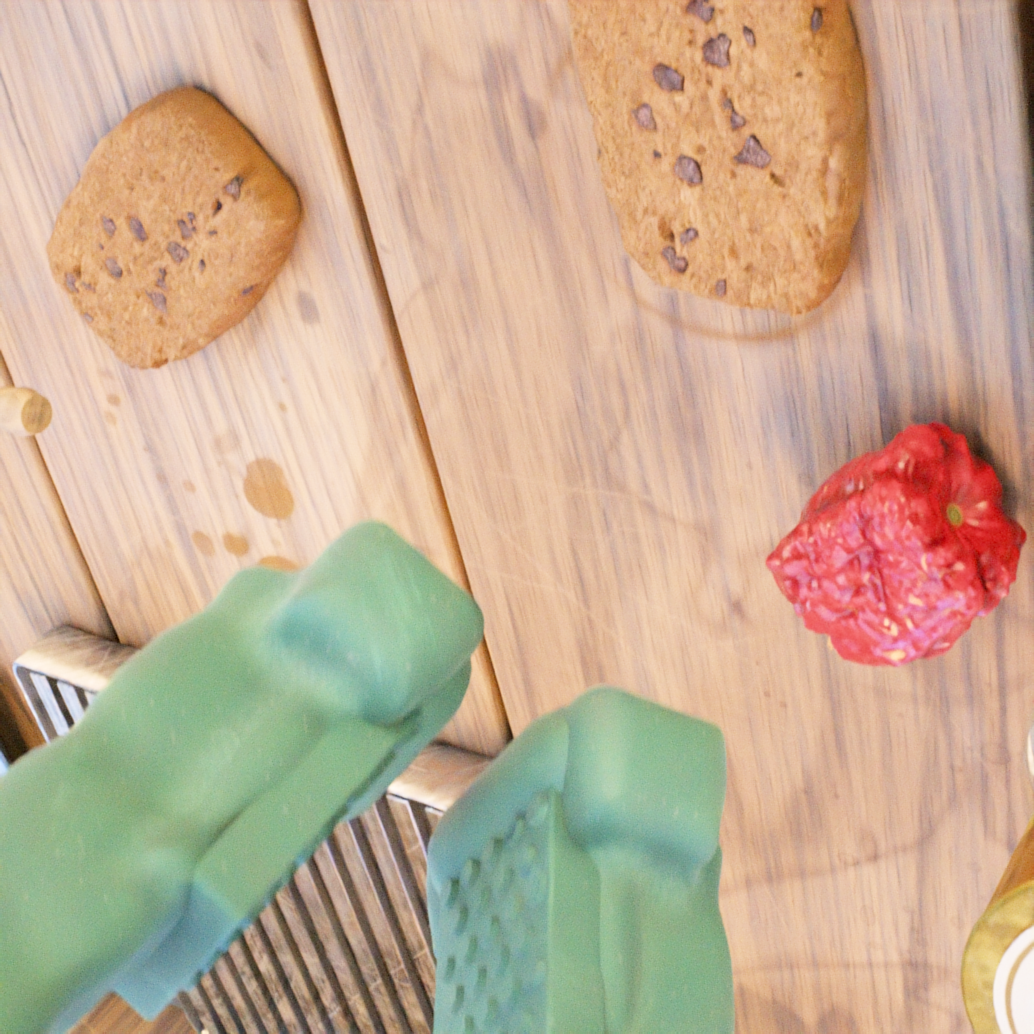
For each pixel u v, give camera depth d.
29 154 0.401
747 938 0.427
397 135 0.335
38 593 0.523
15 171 0.408
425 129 0.330
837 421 0.318
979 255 0.281
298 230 0.367
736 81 0.270
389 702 0.153
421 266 0.353
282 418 0.407
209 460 0.433
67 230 0.387
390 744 0.155
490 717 0.432
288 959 0.527
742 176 0.280
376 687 0.153
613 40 0.278
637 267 0.322
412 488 0.396
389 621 0.154
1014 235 0.275
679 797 0.159
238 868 0.139
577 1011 0.147
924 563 0.286
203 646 0.152
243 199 0.352
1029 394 0.292
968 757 0.349
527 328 0.347
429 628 0.155
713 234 0.290
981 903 0.373
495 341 0.354
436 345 0.364
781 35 0.261
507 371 0.357
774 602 0.354
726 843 0.409
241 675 0.153
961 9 0.257
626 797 0.157
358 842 0.462
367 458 0.398
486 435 0.371
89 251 0.387
